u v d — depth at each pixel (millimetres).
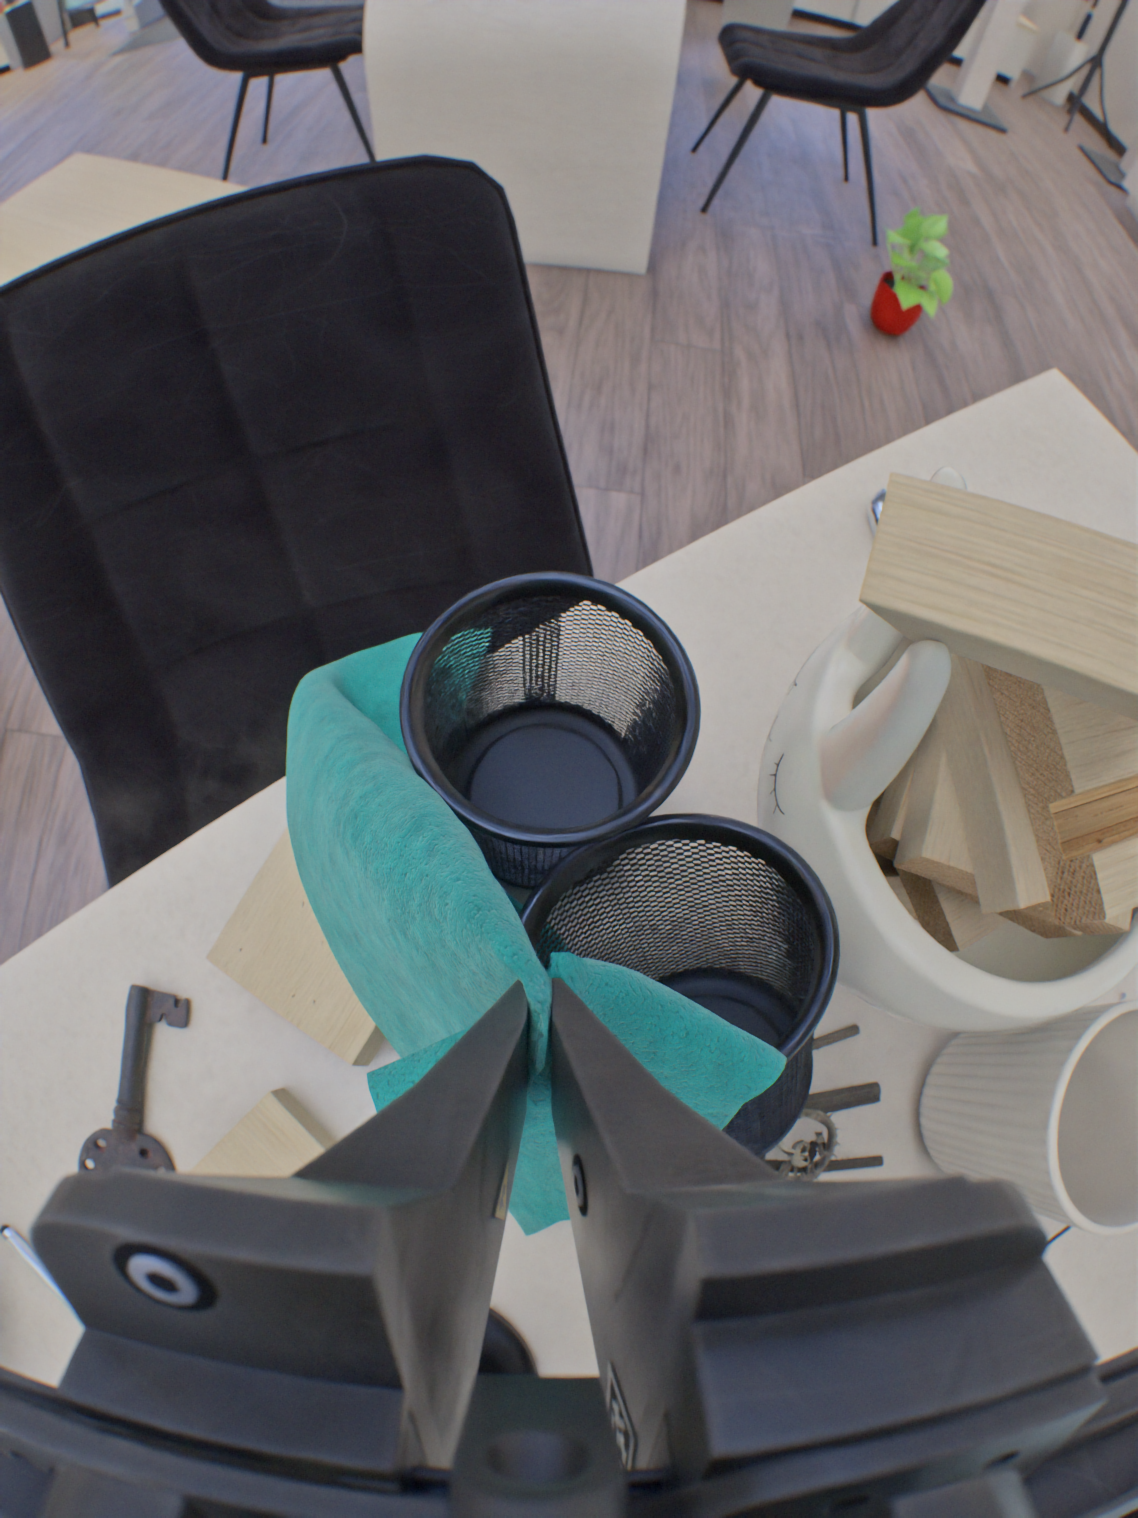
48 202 967
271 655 609
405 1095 82
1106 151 2270
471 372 449
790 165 1734
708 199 1557
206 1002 284
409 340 428
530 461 509
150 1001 275
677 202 1607
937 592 94
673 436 1320
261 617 581
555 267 1482
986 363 1472
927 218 1195
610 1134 75
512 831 207
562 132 1144
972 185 1829
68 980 283
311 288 373
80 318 331
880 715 150
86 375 362
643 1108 80
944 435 396
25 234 929
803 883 195
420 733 218
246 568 537
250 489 491
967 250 1653
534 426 492
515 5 891
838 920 193
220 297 360
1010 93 2372
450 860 148
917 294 1300
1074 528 82
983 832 170
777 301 1480
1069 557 83
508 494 531
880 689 150
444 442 502
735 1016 274
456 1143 73
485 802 313
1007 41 1698
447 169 338
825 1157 250
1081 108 2437
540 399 481
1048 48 2425
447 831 160
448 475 525
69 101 2039
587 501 1263
